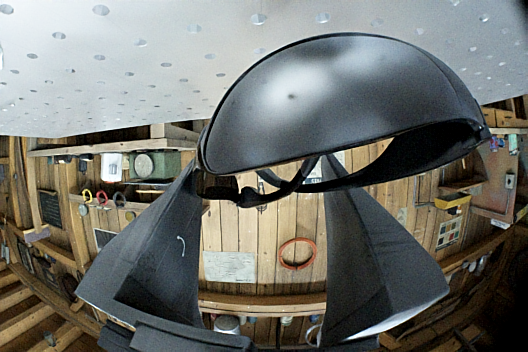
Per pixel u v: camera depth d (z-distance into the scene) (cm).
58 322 176.6
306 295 123.2
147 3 9.8
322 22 11.8
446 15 5.7
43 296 188.8
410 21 8.4
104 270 5.1
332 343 5.3
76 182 175.3
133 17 10.9
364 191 5.8
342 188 5.9
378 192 112.9
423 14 7.0
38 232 112.5
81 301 170.2
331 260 7.3
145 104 34.2
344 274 5.6
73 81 19.2
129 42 14.0
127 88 24.9
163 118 49.0
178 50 16.5
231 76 23.8
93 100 27.8
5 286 190.2
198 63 19.6
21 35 8.3
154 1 9.7
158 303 6.1
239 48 16.8
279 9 10.9
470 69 10.1
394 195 100.6
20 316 132.0
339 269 6.1
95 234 171.4
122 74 20.1
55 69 15.1
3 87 14.4
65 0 7.3
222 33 14.2
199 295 137.8
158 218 7.1
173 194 8.2
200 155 6.3
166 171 92.7
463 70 11.1
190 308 8.2
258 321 133.5
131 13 10.4
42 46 10.7
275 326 130.0
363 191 5.8
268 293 132.7
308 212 128.2
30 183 112.8
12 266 223.4
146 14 10.8
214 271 142.6
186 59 18.5
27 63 12.1
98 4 8.7
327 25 12.0
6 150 237.7
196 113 46.0
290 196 131.4
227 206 141.3
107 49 14.3
